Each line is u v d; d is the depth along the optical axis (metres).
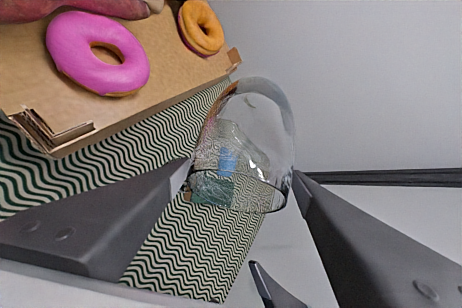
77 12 0.167
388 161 0.496
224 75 0.381
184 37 0.290
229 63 0.388
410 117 0.402
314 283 0.410
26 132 0.160
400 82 0.373
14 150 0.247
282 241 0.551
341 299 0.051
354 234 0.056
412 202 0.435
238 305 0.460
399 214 0.430
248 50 0.524
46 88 0.170
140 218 0.064
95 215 0.054
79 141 0.195
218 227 0.509
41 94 0.167
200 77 0.322
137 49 0.207
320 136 0.573
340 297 0.052
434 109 0.368
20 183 0.248
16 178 0.246
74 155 0.297
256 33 0.479
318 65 0.445
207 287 0.456
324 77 0.454
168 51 0.279
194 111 0.499
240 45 0.527
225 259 0.513
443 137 0.389
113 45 0.199
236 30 0.504
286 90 0.538
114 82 0.186
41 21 0.172
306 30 0.411
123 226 0.054
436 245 0.345
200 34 0.285
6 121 0.245
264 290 0.147
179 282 0.403
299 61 0.464
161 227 0.391
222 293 0.488
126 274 0.330
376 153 0.502
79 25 0.166
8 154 0.243
